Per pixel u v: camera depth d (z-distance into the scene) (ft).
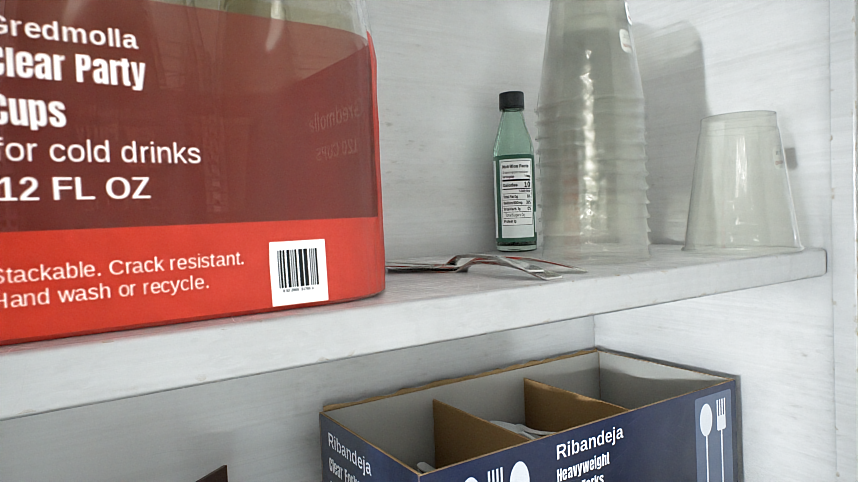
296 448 1.905
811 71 1.840
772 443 2.002
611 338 2.533
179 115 0.897
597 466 1.682
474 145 2.257
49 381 0.771
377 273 1.119
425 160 2.144
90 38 0.835
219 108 0.929
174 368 0.849
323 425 1.834
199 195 0.912
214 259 0.926
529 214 2.160
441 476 1.406
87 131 0.833
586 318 2.581
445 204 2.192
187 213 0.904
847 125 1.760
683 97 2.195
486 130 2.286
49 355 0.771
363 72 1.087
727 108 2.061
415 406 2.035
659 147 2.289
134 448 1.662
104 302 0.846
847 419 1.805
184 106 0.901
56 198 0.814
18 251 0.792
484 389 2.188
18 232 0.792
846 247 1.779
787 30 1.890
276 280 0.980
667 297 1.420
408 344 1.051
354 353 0.995
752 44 1.981
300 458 1.913
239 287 0.948
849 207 1.767
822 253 1.793
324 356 0.967
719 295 2.123
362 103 1.081
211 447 1.769
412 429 2.029
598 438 1.682
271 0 1.846
